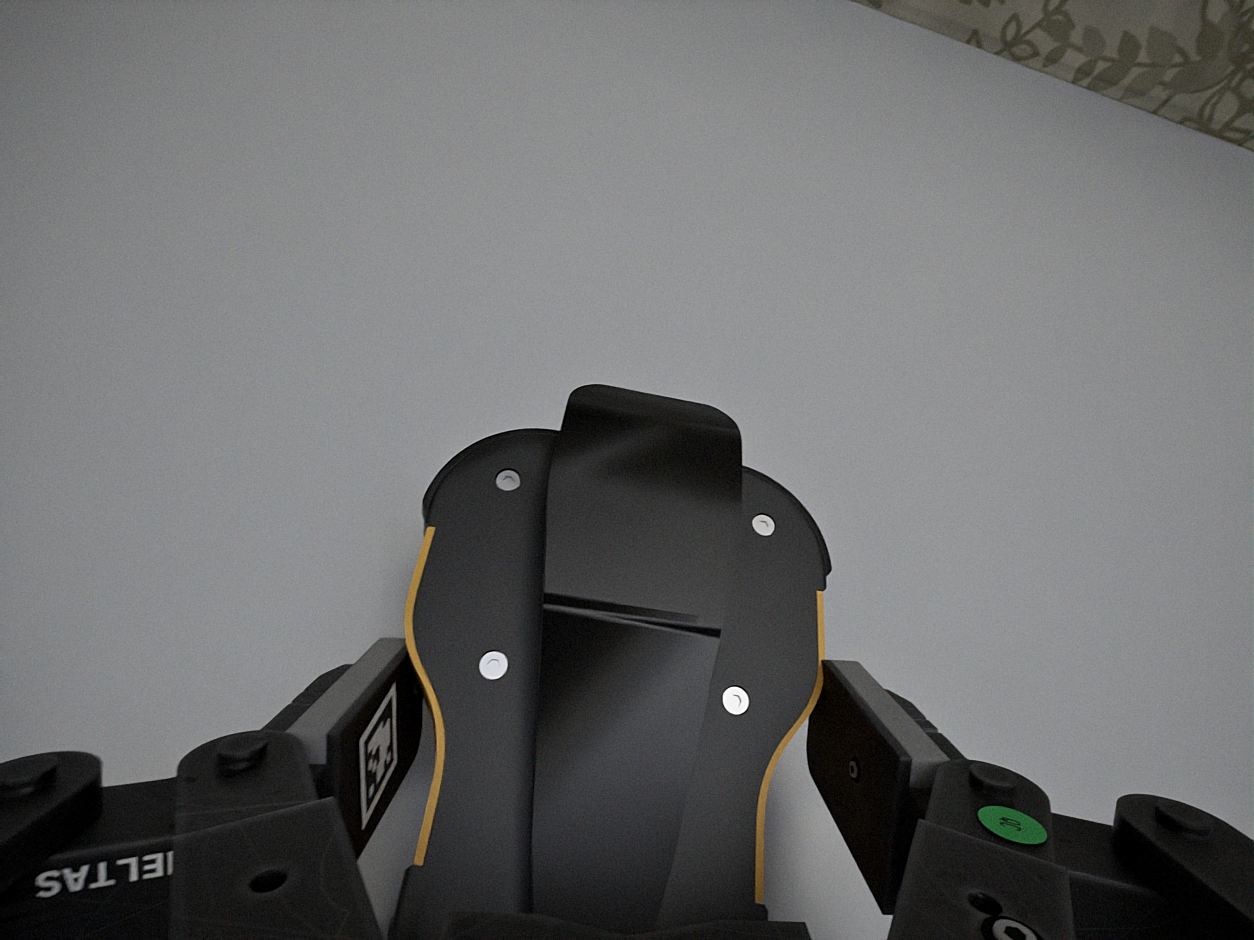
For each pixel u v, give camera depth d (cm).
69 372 16.5
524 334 20.1
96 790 7.0
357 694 9.4
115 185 20.3
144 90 23.0
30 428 15.5
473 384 18.7
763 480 13.5
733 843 10.2
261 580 14.6
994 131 34.2
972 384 22.8
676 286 22.7
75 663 13.0
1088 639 17.9
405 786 12.9
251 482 15.8
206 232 19.9
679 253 23.7
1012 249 28.2
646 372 20.2
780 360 21.6
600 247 23.1
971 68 38.3
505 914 5.7
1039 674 17.0
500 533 12.0
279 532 15.2
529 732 10.5
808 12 38.2
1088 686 17.1
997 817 7.2
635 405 12.8
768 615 12.1
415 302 20.0
